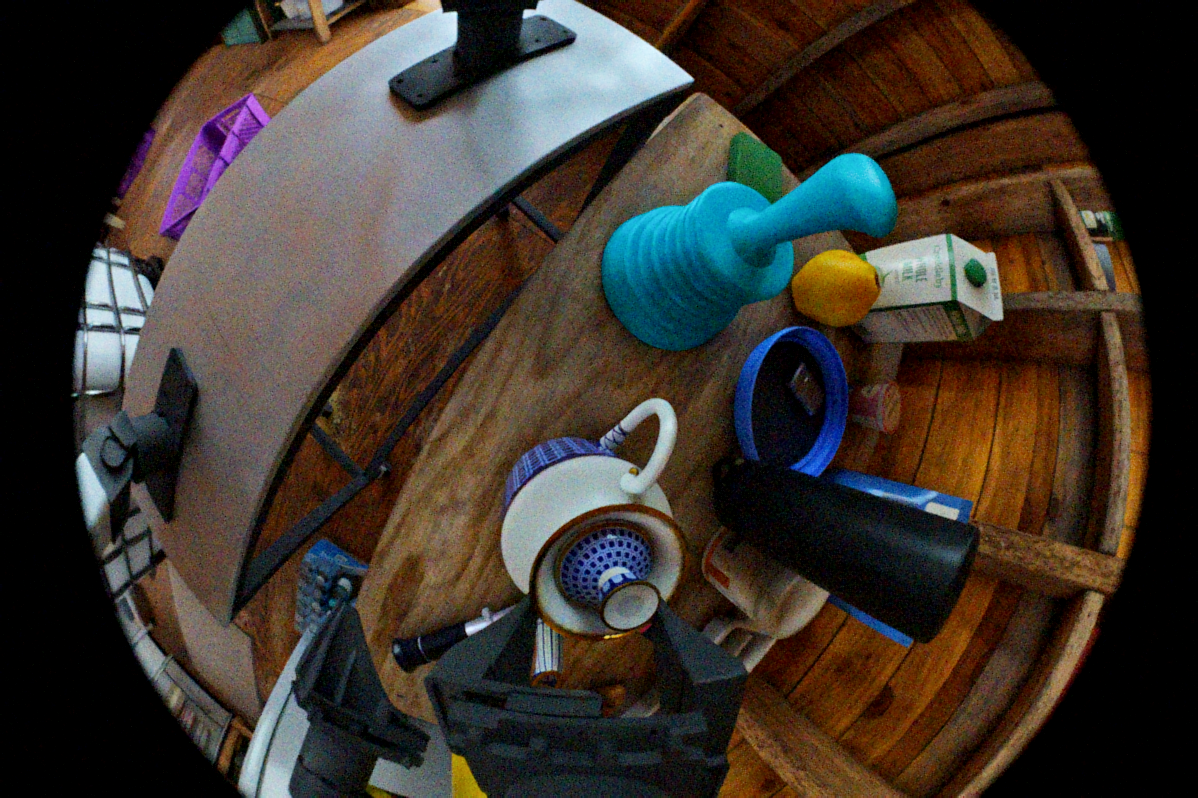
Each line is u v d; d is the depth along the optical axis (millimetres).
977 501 311
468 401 257
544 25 194
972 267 190
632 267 250
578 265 277
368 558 896
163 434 97
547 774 55
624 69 237
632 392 300
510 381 267
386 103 171
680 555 165
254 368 162
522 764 56
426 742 125
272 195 146
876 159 743
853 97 628
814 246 369
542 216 821
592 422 291
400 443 928
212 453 144
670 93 266
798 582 233
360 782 64
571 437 258
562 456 199
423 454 247
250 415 163
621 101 240
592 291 282
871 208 89
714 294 216
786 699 397
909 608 100
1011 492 248
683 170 302
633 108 251
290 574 772
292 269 168
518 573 174
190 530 122
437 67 172
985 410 355
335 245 180
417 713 244
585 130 234
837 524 165
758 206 193
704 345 321
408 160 190
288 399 177
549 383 277
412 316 913
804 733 285
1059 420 179
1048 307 171
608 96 236
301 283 173
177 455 115
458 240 242
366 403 883
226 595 137
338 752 72
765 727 299
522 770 55
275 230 155
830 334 385
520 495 177
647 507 155
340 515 860
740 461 274
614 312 287
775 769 225
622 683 326
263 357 165
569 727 63
